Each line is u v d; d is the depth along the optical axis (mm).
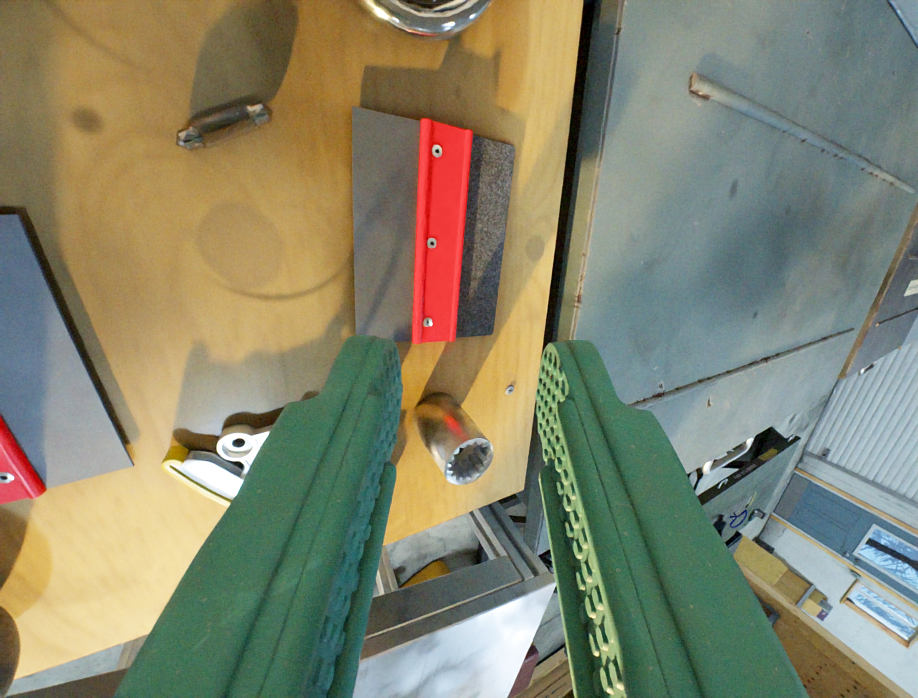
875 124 338
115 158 101
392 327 162
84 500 129
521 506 1839
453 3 118
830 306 465
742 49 205
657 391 304
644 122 188
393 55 127
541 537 299
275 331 142
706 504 1679
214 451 147
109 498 134
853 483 4544
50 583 133
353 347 72
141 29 93
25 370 105
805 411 4190
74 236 103
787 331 413
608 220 202
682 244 245
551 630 2708
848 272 454
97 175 101
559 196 186
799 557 5234
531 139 166
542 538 300
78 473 122
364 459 52
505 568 387
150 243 113
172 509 147
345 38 118
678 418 346
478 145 151
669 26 173
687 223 239
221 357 136
